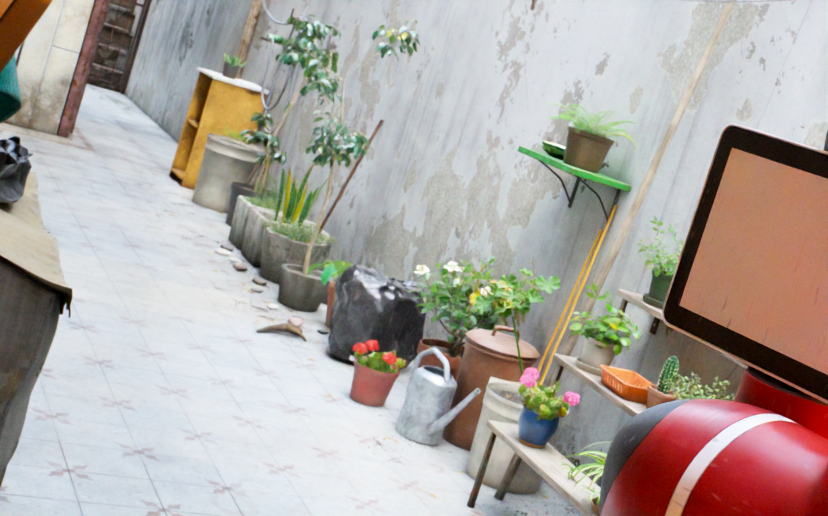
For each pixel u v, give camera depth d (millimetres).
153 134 10278
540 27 5384
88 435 3553
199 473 3547
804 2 3938
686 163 4270
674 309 984
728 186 966
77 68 8546
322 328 5692
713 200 974
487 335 4614
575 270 4707
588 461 4355
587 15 5067
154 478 3409
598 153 4513
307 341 5377
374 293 5170
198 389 4270
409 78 6466
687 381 3603
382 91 6737
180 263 6034
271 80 8459
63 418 3617
